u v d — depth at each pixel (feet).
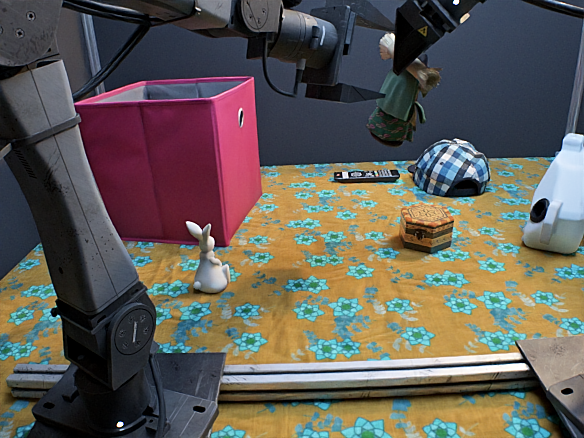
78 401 1.432
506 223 2.825
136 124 2.468
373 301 2.137
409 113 2.188
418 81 2.048
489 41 3.614
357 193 3.416
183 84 3.218
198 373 1.587
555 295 2.083
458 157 3.204
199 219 2.668
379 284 2.268
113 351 1.180
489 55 3.665
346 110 3.901
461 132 3.967
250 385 1.567
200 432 1.311
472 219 2.904
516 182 3.484
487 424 1.444
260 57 1.654
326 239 2.749
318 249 2.638
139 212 2.742
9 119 0.857
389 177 3.569
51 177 0.957
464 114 3.895
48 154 0.937
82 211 1.039
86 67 3.616
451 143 3.306
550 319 1.922
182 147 2.484
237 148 2.776
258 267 2.482
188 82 3.204
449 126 3.946
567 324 1.880
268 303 2.166
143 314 1.252
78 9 1.121
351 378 1.557
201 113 2.376
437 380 1.549
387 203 3.213
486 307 2.038
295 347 1.867
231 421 1.525
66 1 1.098
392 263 2.449
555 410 1.466
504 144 4.007
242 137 2.876
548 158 4.018
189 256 2.634
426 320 1.981
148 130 2.474
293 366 1.628
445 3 1.788
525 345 1.618
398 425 1.472
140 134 2.493
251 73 3.773
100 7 1.181
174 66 3.751
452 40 3.621
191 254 2.655
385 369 1.604
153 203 2.692
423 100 3.849
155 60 3.729
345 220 2.985
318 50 1.754
